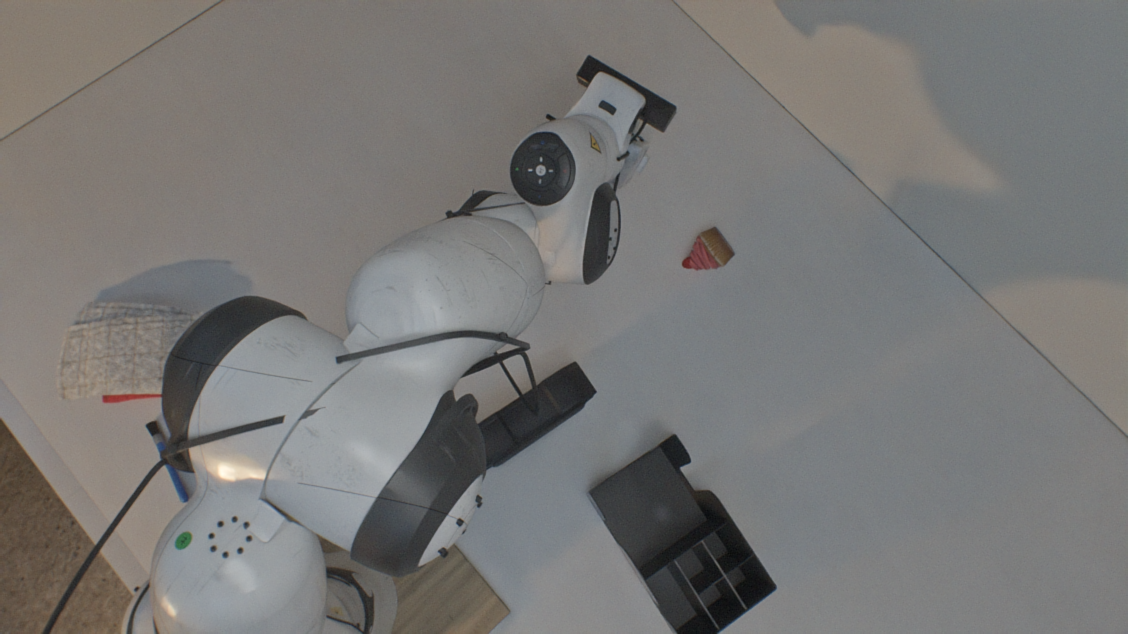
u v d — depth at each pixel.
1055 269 1.024
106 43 1.120
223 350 0.424
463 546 1.014
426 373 0.452
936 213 1.131
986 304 1.175
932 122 1.019
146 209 1.108
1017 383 1.143
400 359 0.450
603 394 1.087
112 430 1.019
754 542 1.047
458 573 0.993
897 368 1.134
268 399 0.415
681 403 1.093
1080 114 0.844
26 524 1.646
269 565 0.423
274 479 0.416
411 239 0.476
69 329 1.041
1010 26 0.839
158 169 1.127
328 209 1.131
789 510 1.063
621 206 1.171
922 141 1.056
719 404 1.097
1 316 1.049
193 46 1.187
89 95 1.151
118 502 0.995
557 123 0.710
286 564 0.430
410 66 1.209
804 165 1.217
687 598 1.008
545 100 1.211
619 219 0.784
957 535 1.072
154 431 1.011
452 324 0.450
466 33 1.234
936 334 1.154
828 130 1.196
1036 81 0.859
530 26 1.247
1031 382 1.145
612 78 0.796
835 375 1.123
